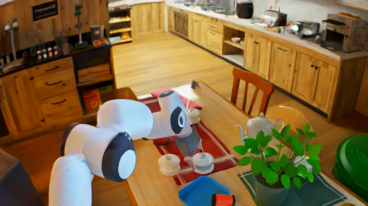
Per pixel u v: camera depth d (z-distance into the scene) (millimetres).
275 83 3705
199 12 5031
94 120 2790
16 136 2109
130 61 4696
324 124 3009
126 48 5501
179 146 1046
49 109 2311
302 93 3314
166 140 1269
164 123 881
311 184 1108
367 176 1159
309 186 1097
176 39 6207
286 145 1371
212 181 1094
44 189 1716
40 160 2030
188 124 1020
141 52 5215
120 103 595
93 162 490
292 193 1059
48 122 2350
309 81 3152
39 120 2269
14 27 1942
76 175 437
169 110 903
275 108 3305
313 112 3259
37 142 2272
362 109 3262
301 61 3193
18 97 2007
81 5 2312
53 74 2209
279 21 3832
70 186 423
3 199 857
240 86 3848
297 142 884
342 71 2776
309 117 3142
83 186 449
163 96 942
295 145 876
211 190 1057
